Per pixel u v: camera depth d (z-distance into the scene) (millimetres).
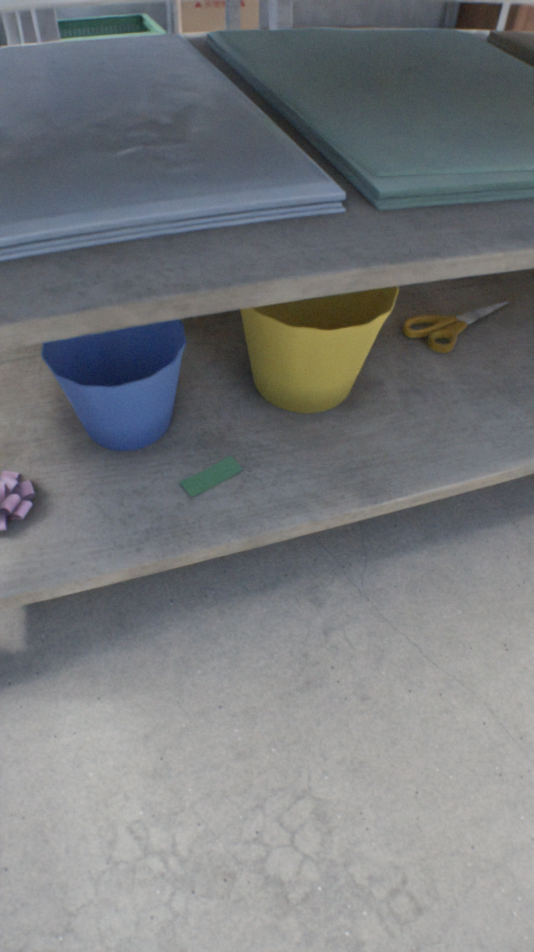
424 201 418
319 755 585
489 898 502
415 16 2192
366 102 526
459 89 575
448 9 2170
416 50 676
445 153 451
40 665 635
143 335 639
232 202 377
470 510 796
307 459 632
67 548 549
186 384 702
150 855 520
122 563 541
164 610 686
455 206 422
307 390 637
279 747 590
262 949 474
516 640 673
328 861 522
